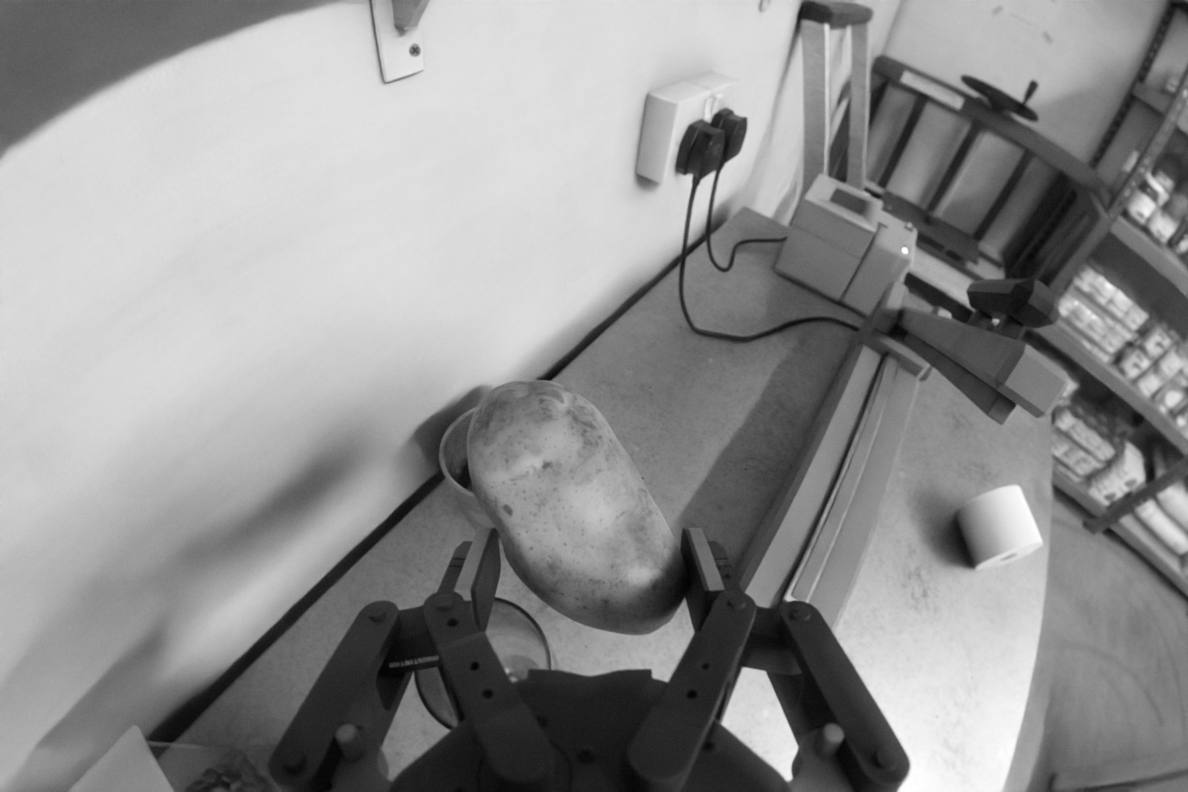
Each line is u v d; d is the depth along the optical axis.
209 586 0.265
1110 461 1.274
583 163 0.383
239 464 0.249
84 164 0.111
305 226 0.214
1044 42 0.969
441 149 0.258
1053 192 1.202
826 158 0.693
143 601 0.217
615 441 0.165
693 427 0.488
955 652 0.349
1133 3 0.655
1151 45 0.677
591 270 0.504
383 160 0.231
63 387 0.138
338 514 0.357
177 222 0.157
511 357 0.463
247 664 0.336
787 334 0.590
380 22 0.178
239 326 0.209
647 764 0.073
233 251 0.187
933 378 0.566
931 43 1.237
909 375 0.467
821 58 0.596
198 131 0.145
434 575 0.374
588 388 0.509
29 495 0.134
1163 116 0.622
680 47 0.396
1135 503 1.174
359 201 0.233
